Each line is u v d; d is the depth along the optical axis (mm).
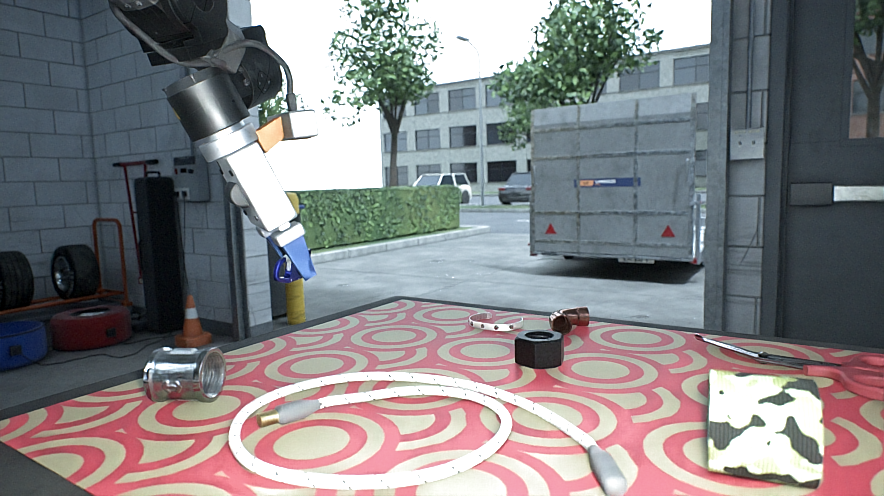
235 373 509
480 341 587
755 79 2160
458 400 430
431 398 436
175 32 480
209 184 4165
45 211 4783
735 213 2248
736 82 2197
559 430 373
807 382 294
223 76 509
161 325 4324
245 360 547
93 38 4862
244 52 519
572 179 6101
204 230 4263
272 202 529
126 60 4609
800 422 279
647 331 606
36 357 3683
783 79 2105
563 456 338
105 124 4907
